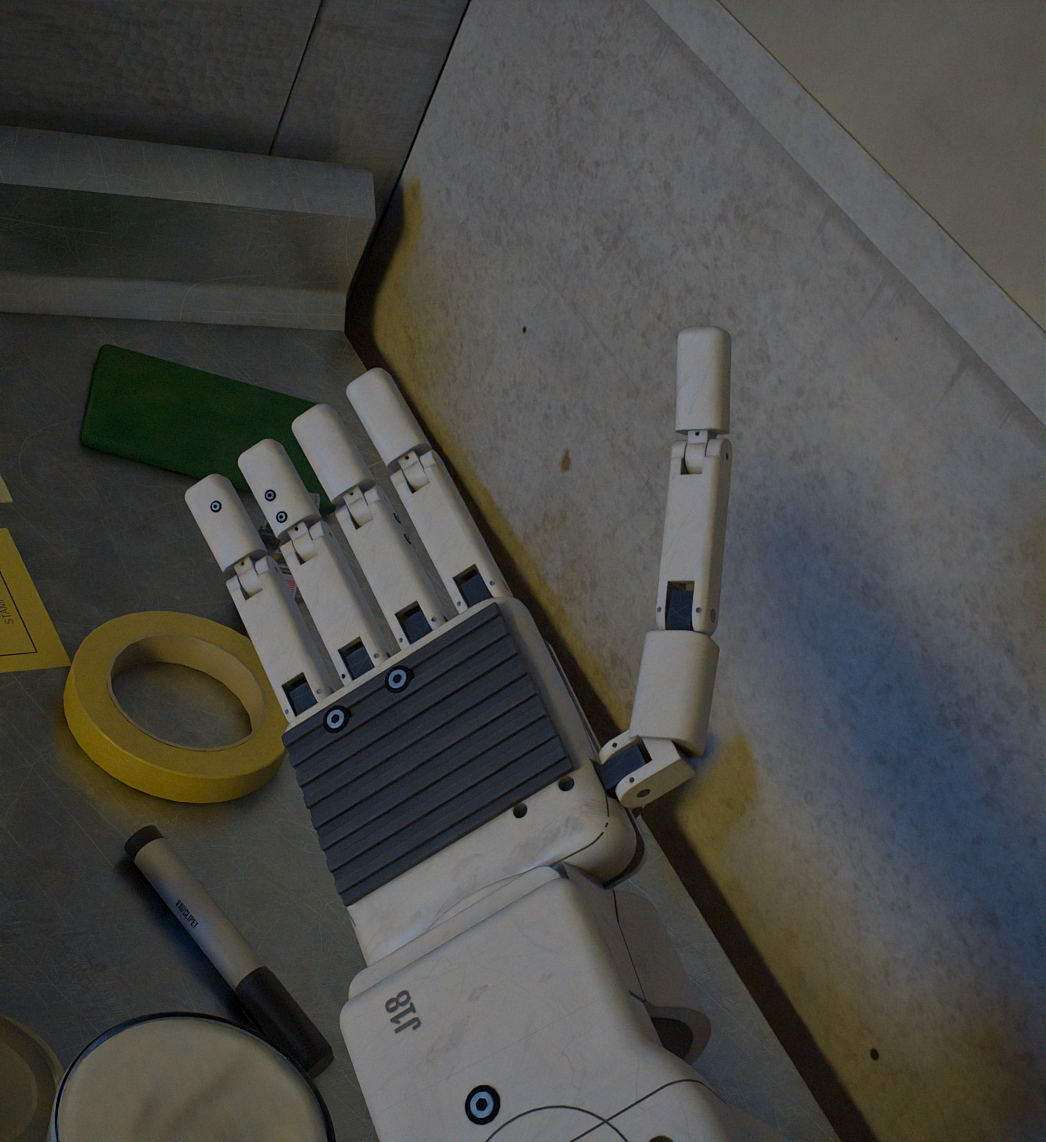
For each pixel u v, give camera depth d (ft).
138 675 2.992
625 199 3.427
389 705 1.662
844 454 2.975
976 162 2.736
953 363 2.782
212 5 3.575
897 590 2.887
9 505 3.181
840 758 2.999
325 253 3.920
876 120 2.900
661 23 3.329
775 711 3.124
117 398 3.485
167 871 2.642
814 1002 3.062
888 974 2.922
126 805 2.775
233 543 1.817
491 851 1.568
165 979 2.564
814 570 3.038
